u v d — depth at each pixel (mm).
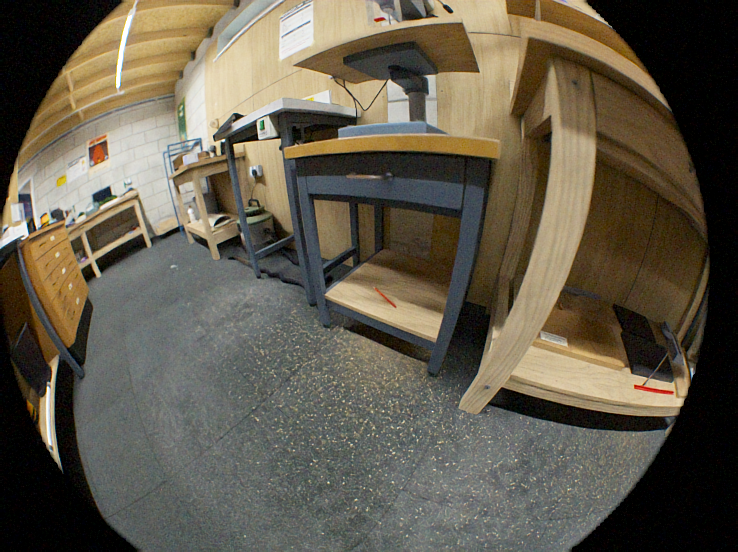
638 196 263
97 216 1319
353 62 389
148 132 1887
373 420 540
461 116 624
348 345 807
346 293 805
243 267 1411
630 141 78
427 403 570
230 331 875
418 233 979
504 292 687
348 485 368
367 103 798
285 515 276
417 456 426
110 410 365
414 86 507
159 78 1291
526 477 267
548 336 433
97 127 1023
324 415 558
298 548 187
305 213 651
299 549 184
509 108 500
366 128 453
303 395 621
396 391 621
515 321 334
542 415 420
